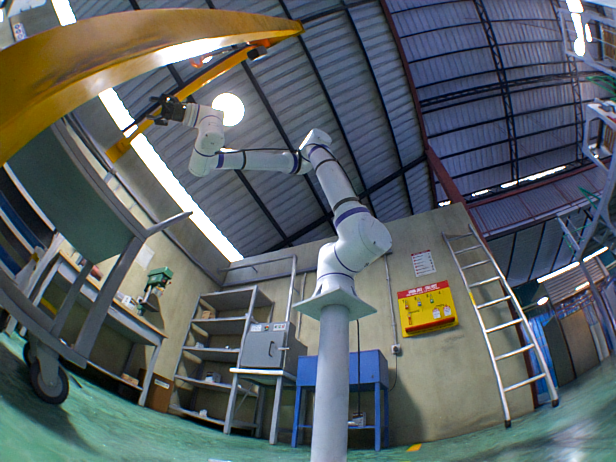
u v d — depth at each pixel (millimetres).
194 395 2608
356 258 925
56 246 893
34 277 709
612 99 1582
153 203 3117
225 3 2723
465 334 2015
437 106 7679
